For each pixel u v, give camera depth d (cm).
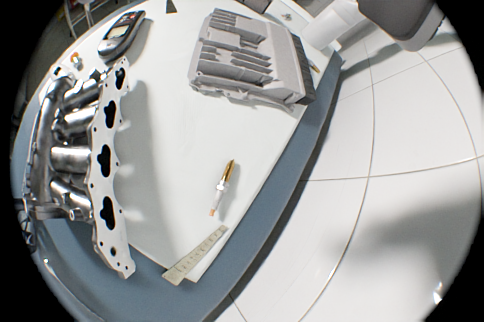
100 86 9.3
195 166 18.3
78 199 7.3
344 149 27.1
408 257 6.2
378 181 16.3
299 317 10.4
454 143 5.2
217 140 20.0
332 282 11.9
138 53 16.2
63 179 7.0
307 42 35.7
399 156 14.7
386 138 18.6
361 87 33.7
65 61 7.9
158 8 17.9
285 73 22.0
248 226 20.2
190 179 17.8
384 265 8.3
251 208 20.8
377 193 15.3
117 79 13.1
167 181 16.5
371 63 34.9
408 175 11.9
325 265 14.7
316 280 13.8
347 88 40.8
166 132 17.2
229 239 18.7
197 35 21.0
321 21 27.8
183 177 17.4
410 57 17.1
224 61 19.1
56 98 5.6
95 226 7.2
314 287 13.1
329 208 21.4
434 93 9.7
